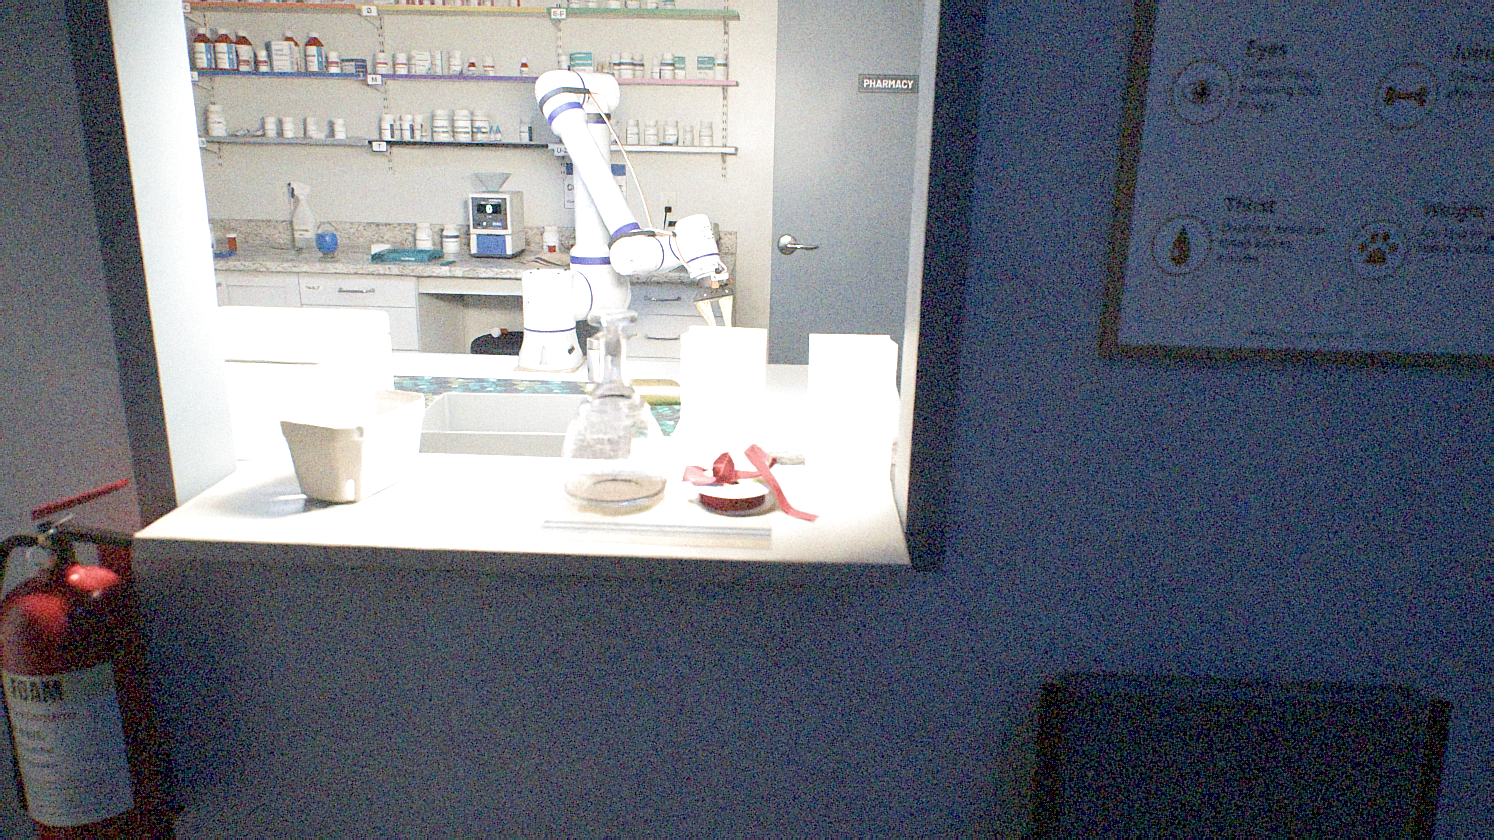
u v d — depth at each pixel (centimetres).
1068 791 124.8
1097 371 121.1
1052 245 117.4
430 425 176.3
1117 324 117.9
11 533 133.6
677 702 135.6
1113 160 114.6
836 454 162.1
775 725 135.8
